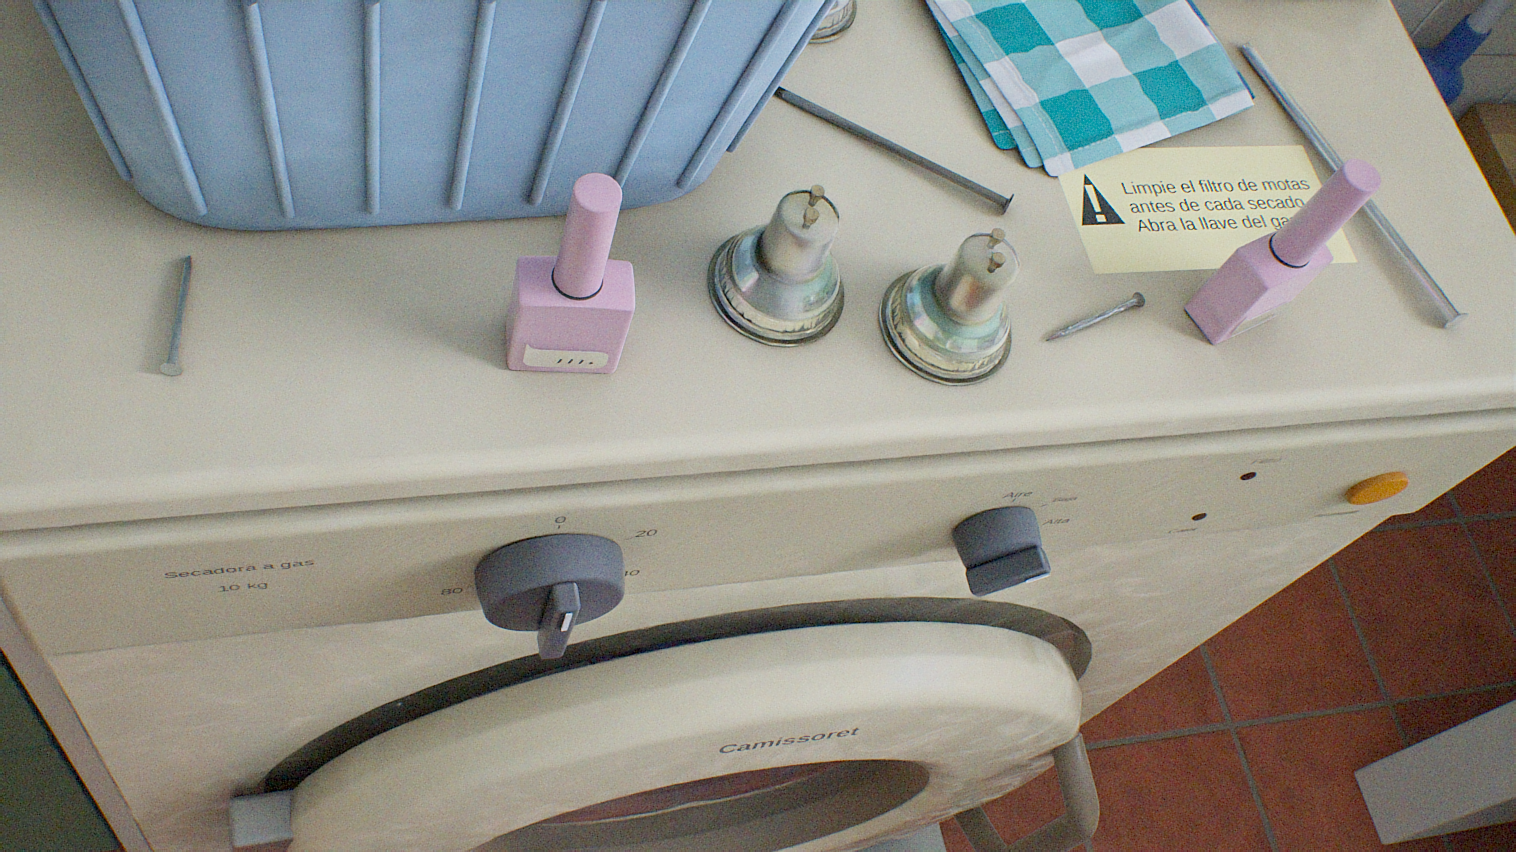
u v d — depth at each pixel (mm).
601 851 924
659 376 485
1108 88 588
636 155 469
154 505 435
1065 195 566
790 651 644
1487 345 577
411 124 429
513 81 418
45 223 463
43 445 427
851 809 912
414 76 406
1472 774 1393
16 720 819
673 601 607
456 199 471
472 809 670
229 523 456
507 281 490
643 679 633
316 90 403
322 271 476
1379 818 1520
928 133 566
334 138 428
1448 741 1420
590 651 674
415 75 405
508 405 467
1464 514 1764
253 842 717
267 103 400
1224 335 540
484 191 475
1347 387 550
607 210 406
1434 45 1512
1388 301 577
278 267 474
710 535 532
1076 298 542
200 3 360
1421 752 1455
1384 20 663
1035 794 1465
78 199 470
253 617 518
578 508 489
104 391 439
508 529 492
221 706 614
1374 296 576
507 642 612
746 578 581
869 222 538
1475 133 1612
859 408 497
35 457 425
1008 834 1438
